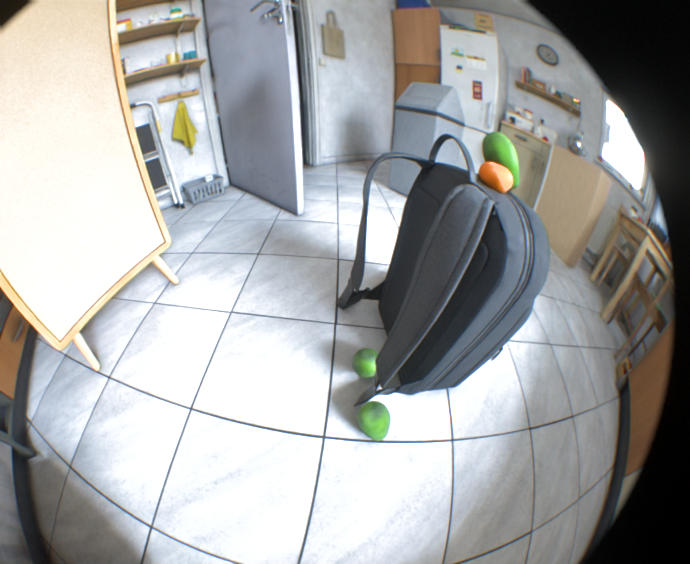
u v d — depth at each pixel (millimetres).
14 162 173
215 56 775
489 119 917
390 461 362
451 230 195
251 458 399
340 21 817
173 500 330
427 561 186
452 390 439
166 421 456
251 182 1290
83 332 666
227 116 1088
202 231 1064
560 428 245
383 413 364
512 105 790
